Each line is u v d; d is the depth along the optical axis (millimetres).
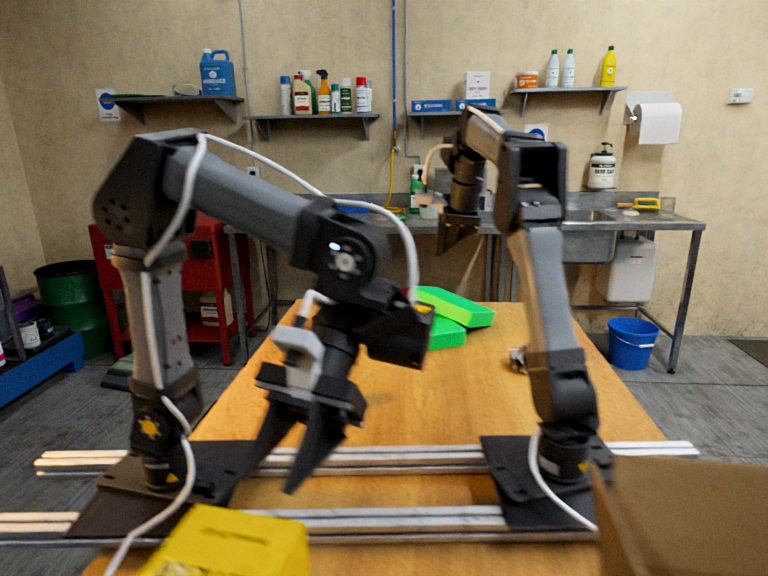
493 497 676
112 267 2902
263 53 3076
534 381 659
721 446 2195
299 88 2938
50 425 2450
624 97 2951
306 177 3291
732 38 2801
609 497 338
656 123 2793
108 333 3274
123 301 3556
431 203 935
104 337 3238
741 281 3219
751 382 2737
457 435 815
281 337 412
